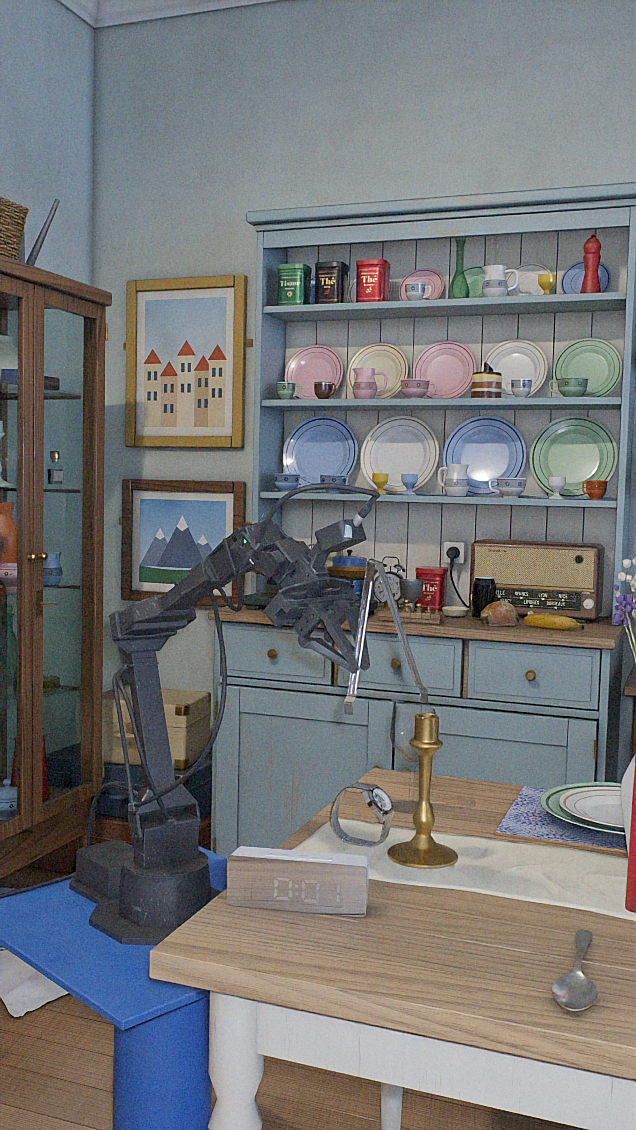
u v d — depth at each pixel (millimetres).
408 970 1035
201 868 1482
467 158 3118
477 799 1614
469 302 2928
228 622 2961
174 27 3424
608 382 2951
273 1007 1086
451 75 3119
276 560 1236
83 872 1598
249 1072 1092
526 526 3093
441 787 1674
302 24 3271
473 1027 951
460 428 3125
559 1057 925
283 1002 1016
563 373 3001
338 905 1162
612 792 1587
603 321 2981
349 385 3212
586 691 2621
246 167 3366
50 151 3332
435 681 2756
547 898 1223
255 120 3346
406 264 3170
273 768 2925
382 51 3188
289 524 3356
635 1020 947
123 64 3497
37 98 3256
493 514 3125
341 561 3167
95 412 2952
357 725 2829
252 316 3391
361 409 3209
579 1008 954
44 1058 2195
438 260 3135
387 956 1065
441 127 3139
